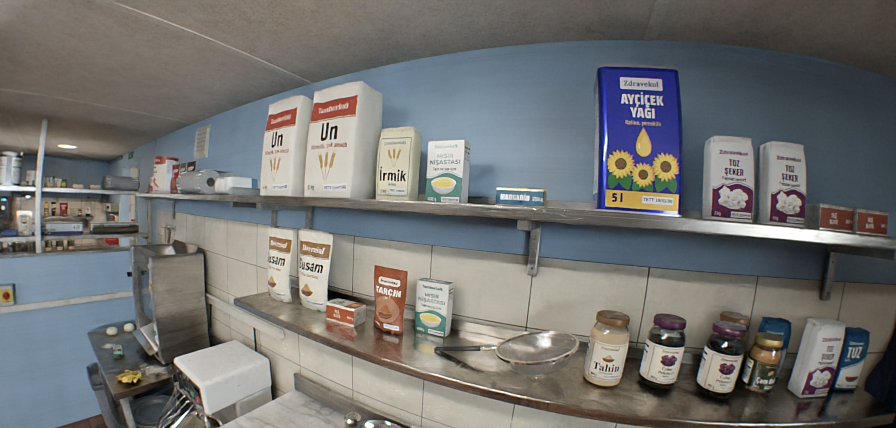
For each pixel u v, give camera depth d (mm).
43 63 569
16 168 1009
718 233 386
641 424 430
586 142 724
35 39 433
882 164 335
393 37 797
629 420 440
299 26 721
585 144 725
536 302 785
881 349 317
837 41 325
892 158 312
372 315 939
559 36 713
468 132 861
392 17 696
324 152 817
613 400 491
